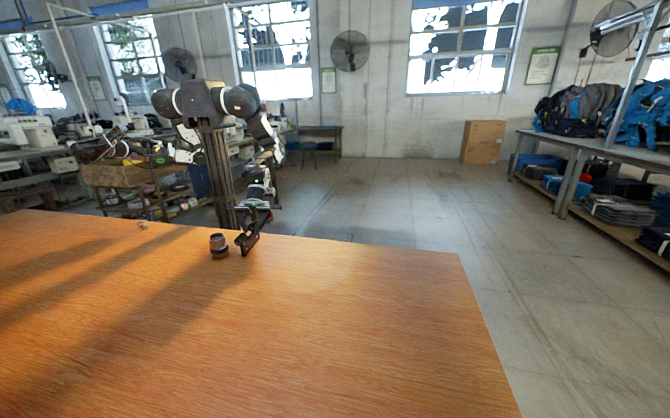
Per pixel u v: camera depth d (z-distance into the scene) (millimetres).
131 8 5994
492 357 422
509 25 4499
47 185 4275
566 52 4230
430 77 5084
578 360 1184
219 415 353
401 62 4974
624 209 2041
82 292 600
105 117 7287
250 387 387
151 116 5694
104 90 6960
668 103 1790
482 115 4954
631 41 3682
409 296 560
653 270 1781
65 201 3484
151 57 6434
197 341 465
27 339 479
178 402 370
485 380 387
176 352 446
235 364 422
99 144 770
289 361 424
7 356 447
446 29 4742
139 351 449
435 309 522
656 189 3321
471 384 382
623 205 2170
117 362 431
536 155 4086
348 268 661
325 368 411
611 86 2504
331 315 515
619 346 1245
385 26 4828
